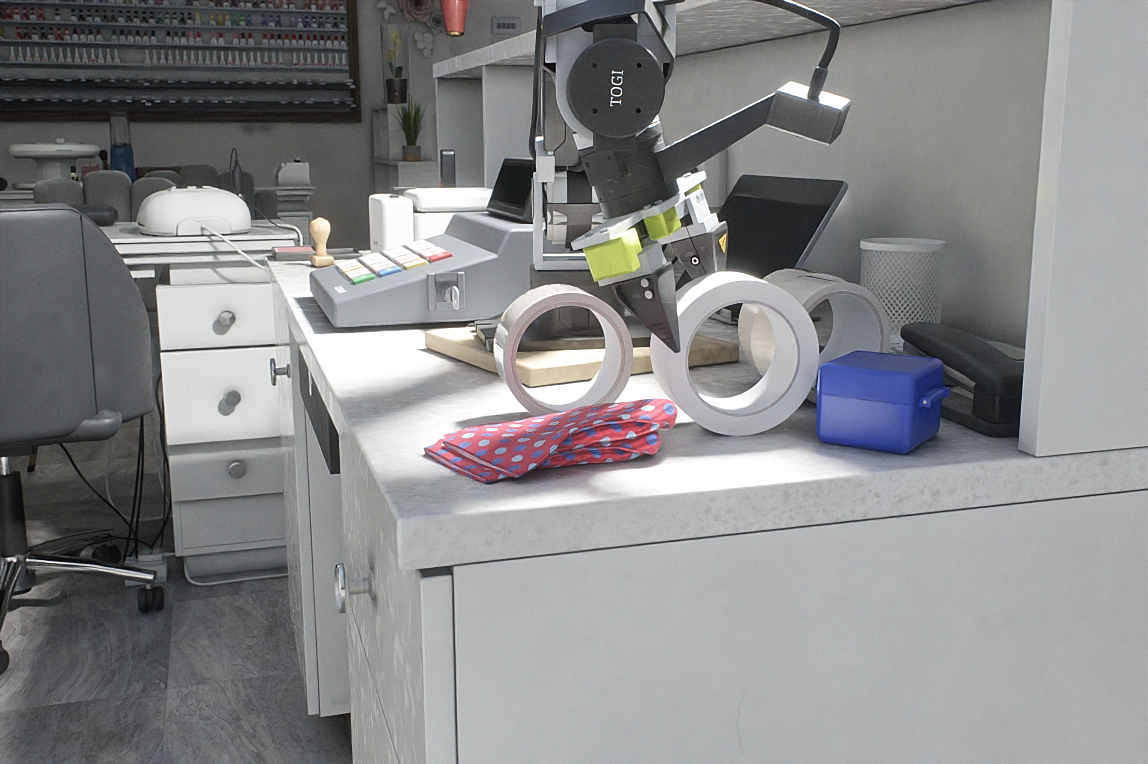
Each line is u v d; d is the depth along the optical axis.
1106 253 0.726
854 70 1.392
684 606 0.685
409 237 1.662
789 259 1.216
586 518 0.655
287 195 4.965
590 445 0.721
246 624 2.354
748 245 1.315
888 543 0.719
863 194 1.389
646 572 0.673
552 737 0.675
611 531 0.661
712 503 0.677
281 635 2.301
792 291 0.876
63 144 4.693
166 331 2.463
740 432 0.794
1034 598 0.760
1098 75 0.700
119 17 5.887
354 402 0.901
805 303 0.853
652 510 0.667
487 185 2.153
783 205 1.290
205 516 2.581
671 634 0.685
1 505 2.344
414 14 6.283
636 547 0.668
